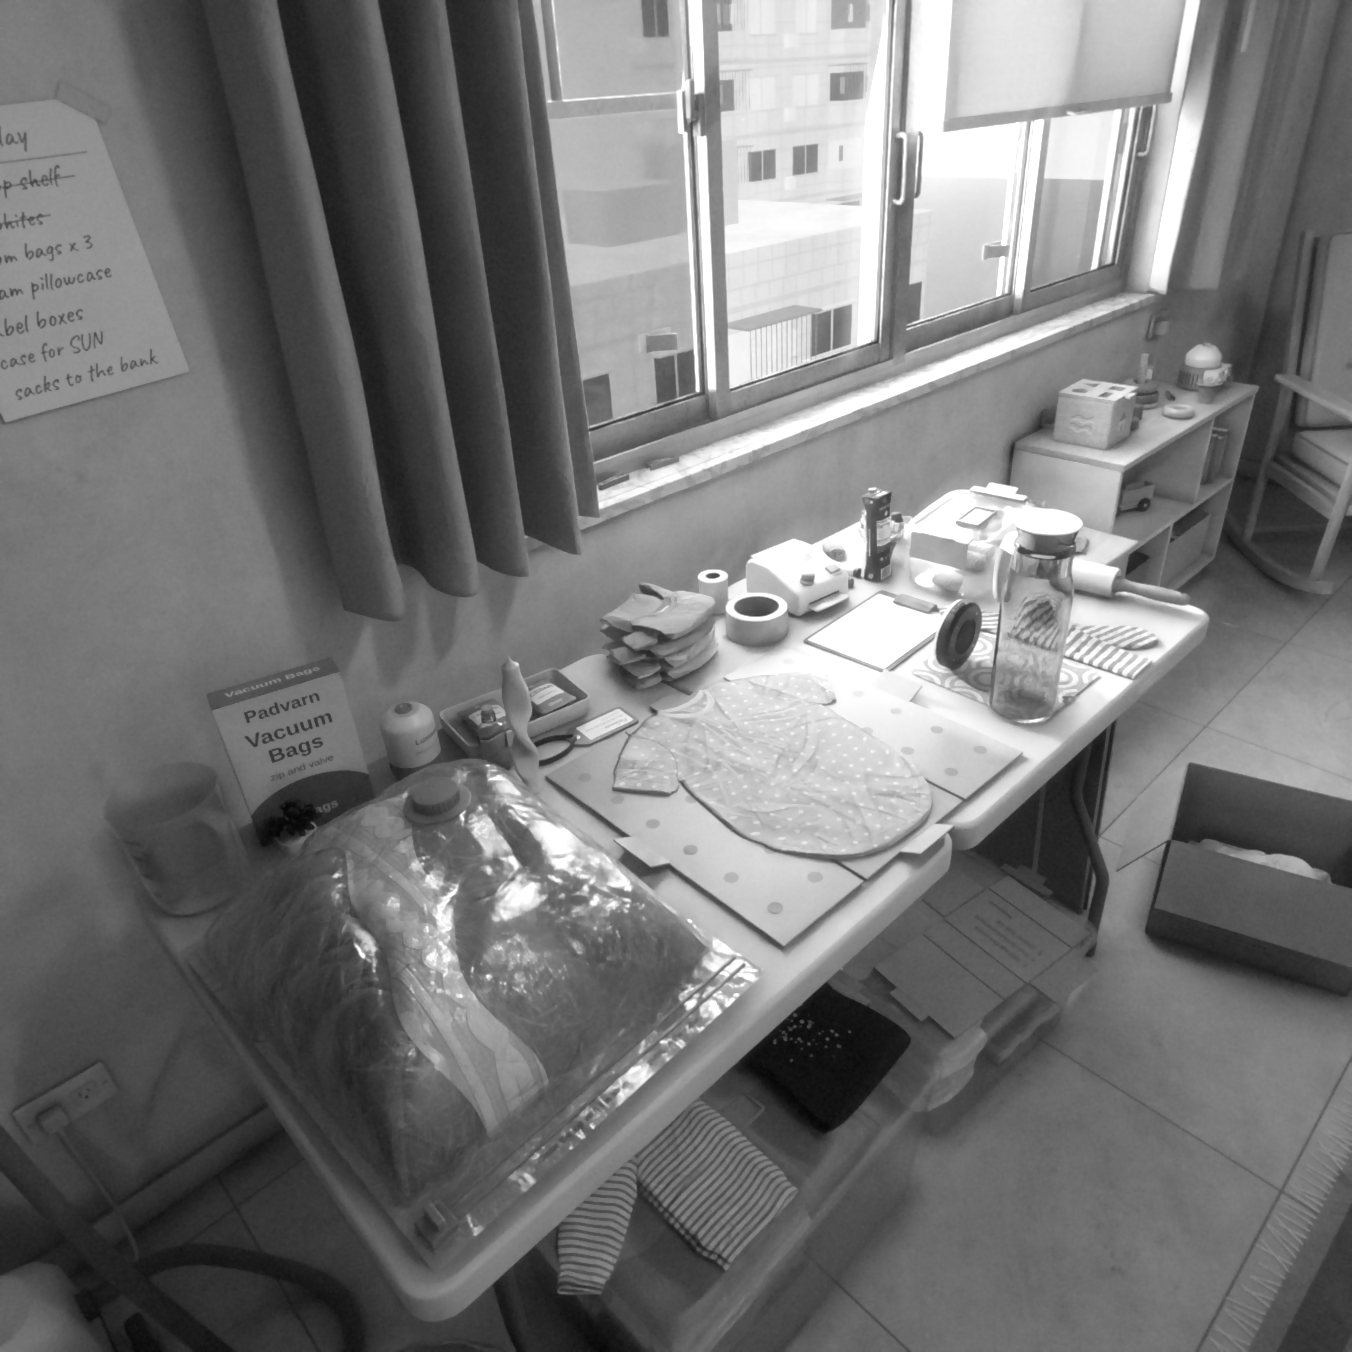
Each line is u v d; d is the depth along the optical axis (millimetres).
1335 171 3485
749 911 1091
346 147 1125
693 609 1531
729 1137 1310
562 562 1743
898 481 2413
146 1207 1586
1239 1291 1426
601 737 1401
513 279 1327
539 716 1436
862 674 1517
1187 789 2113
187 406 1224
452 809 1034
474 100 1231
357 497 1254
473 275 1229
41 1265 1280
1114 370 3051
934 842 1151
